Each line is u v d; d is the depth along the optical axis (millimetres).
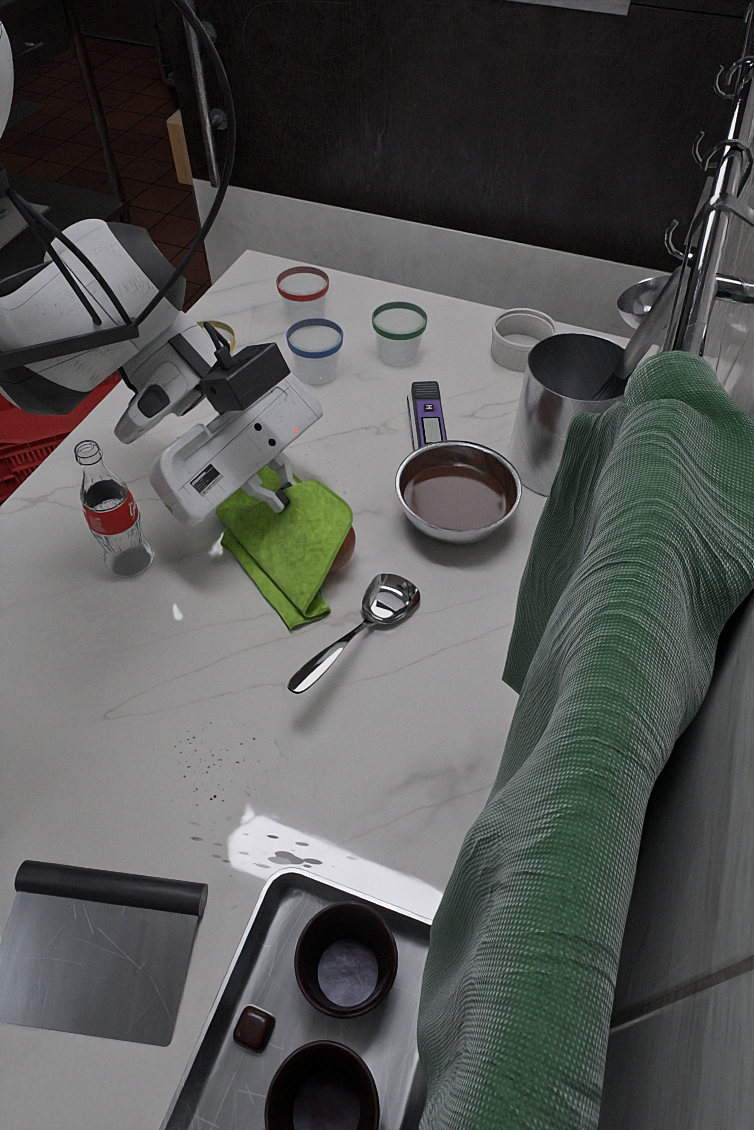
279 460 772
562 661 246
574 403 773
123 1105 525
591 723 199
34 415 2275
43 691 723
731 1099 165
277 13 1063
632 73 965
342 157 1188
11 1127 516
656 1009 234
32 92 3811
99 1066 538
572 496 384
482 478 861
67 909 591
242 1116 520
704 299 331
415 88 1072
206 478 719
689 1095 188
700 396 285
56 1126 517
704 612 264
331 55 1079
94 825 645
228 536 826
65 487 890
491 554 834
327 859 629
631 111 998
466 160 1123
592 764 191
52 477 900
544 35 968
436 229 1223
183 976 568
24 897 596
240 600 792
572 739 199
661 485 253
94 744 690
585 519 377
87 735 696
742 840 208
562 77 997
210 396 670
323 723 705
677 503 250
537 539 436
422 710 715
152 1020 553
